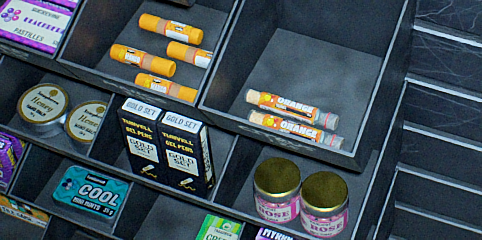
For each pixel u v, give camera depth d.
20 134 0.967
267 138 0.830
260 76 0.911
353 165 0.809
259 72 0.915
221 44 0.833
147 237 1.122
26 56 0.885
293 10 0.934
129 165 1.015
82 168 1.168
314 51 0.936
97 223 1.132
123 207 1.068
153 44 0.939
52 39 0.916
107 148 0.990
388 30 0.903
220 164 1.020
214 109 0.840
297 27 0.948
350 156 0.772
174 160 0.954
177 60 0.924
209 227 1.127
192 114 0.851
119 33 0.947
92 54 0.902
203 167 0.949
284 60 0.927
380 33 0.910
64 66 0.858
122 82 0.824
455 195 1.047
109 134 0.986
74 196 1.136
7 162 1.112
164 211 1.150
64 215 1.140
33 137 0.964
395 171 1.050
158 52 0.931
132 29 0.953
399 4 0.875
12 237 1.283
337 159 0.807
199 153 0.927
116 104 0.985
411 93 0.957
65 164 1.196
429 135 0.993
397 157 1.016
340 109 0.884
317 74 0.915
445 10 0.863
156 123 0.922
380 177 0.938
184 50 0.913
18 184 1.104
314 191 0.932
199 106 0.806
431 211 1.110
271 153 1.032
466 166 1.005
